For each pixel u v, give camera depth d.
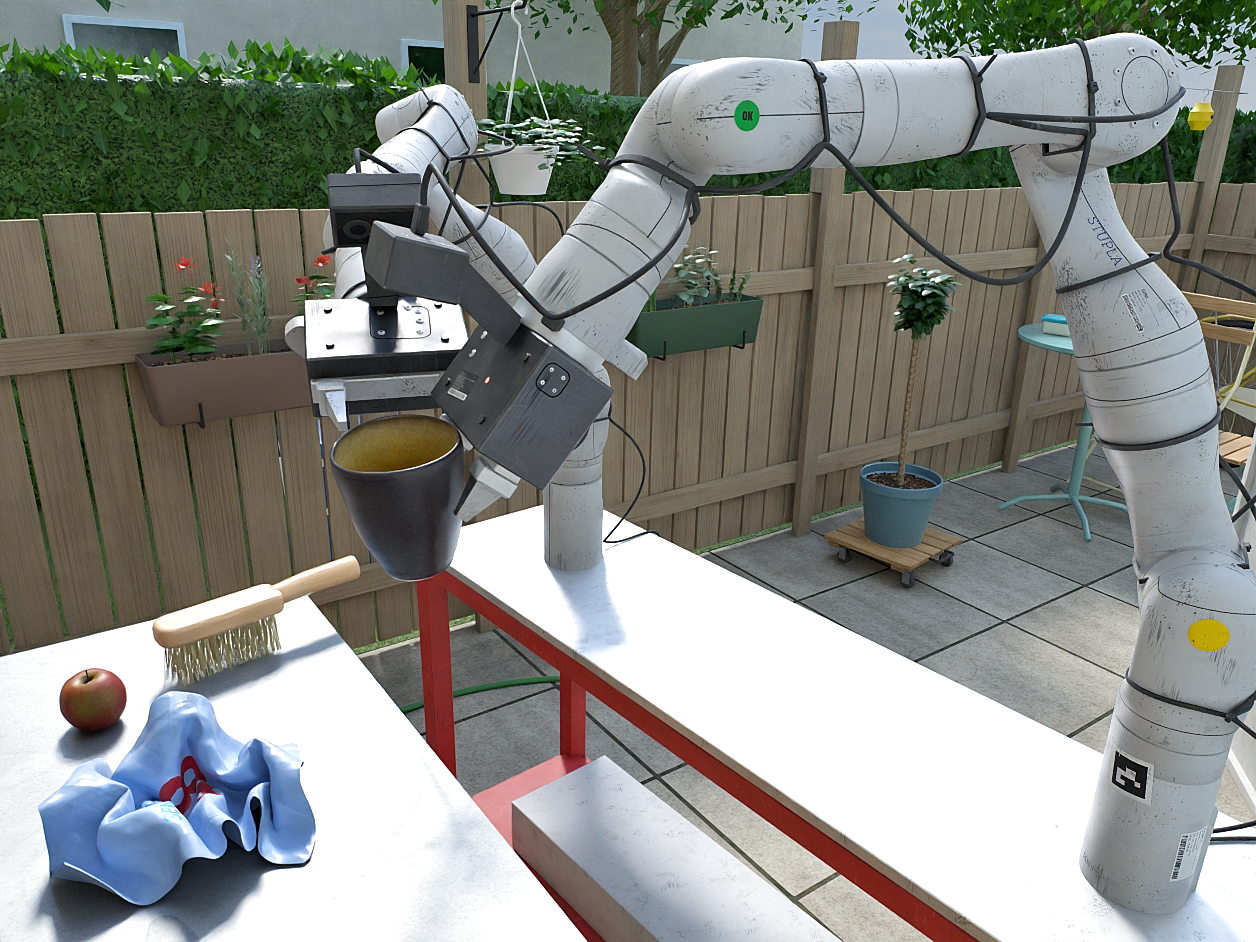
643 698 1.161
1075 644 2.828
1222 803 2.168
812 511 3.632
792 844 2.013
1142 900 0.852
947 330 3.784
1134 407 0.743
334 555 2.536
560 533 1.464
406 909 0.776
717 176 5.009
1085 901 0.868
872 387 3.626
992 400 4.115
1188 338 0.725
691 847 1.548
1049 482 4.134
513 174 2.135
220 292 2.176
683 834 1.576
